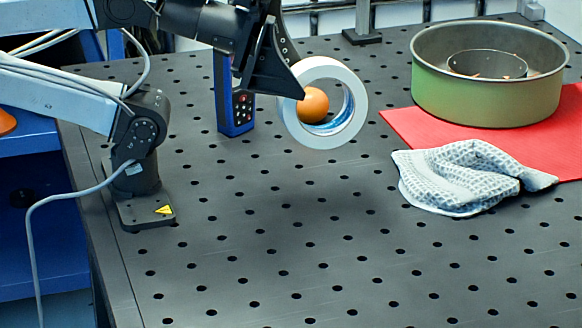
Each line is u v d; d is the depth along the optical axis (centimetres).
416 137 157.9
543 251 131.1
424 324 117.9
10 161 266.7
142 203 139.3
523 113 159.3
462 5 282.0
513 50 177.6
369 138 158.5
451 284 124.8
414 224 136.7
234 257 130.1
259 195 143.3
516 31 175.9
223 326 117.4
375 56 187.5
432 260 129.3
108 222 137.5
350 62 184.5
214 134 159.5
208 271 127.0
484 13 285.2
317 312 119.8
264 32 125.8
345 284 124.7
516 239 133.6
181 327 117.3
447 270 127.4
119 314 119.9
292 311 119.9
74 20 128.7
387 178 147.5
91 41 250.0
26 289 215.4
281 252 130.8
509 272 127.0
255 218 137.9
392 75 179.5
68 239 234.3
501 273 126.8
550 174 145.8
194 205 140.8
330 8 266.8
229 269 127.4
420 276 126.2
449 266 128.1
